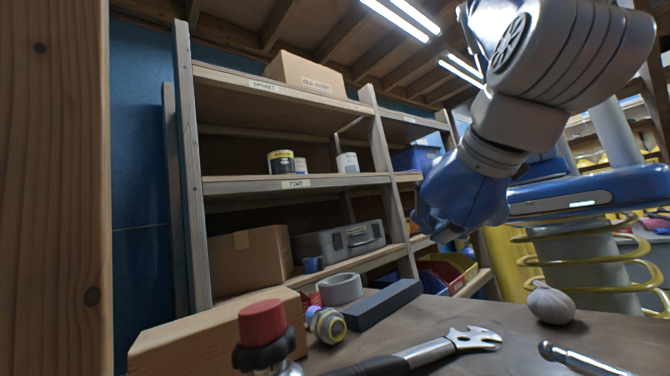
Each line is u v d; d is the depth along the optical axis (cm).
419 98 279.3
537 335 30.3
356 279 59.0
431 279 142.1
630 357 23.9
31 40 18.5
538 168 57.8
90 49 20.6
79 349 16.0
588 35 15.3
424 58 201.8
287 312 36.2
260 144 136.2
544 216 48.3
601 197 42.1
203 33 131.9
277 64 116.4
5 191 15.8
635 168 40.3
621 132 54.5
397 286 52.4
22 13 18.5
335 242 102.4
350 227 111.5
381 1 127.1
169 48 126.1
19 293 15.1
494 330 33.3
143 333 32.7
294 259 118.3
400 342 35.0
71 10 20.5
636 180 39.4
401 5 127.2
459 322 37.3
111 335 20.8
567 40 15.6
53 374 15.1
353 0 146.2
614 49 15.2
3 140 16.3
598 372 19.3
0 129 16.3
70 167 18.0
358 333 40.3
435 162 28.8
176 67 76.5
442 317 40.0
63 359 15.5
